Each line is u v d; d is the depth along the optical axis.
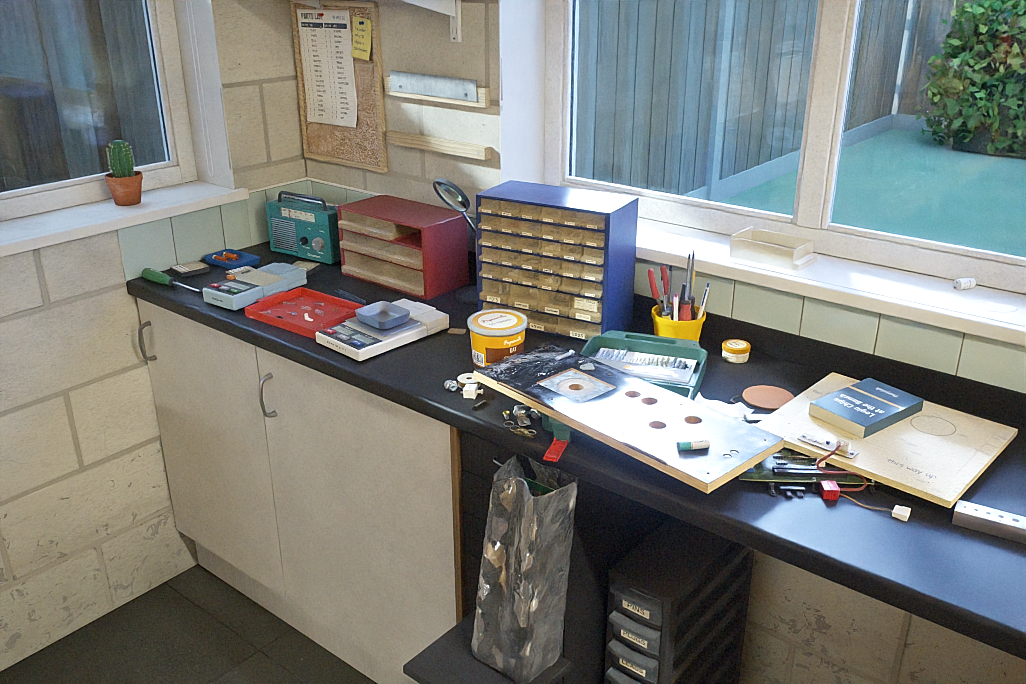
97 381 2.377
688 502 1.431
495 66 2.164
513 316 1.868
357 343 1.909
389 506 1.967
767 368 1.873
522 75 2.225
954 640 1.874
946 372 1.711
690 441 1.460
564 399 1.627
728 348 1.890
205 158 2.588
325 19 2.458
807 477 1.468
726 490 1.459
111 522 2.509
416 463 1.862
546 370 1.736
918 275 1.851
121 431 2.464
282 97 2.595
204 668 2.376
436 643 1.737
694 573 1.810
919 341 1.725
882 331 1.764
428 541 1.918
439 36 2.245
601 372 1.728
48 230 2.187
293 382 2.054
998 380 1.657
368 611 2.150
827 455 1.474
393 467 1.915
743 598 2.061
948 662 1.898
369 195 2.570
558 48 2.241
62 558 2.424
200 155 2.599
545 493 1.640
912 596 1.234
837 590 2.014
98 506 2.466
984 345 1.653
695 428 1.530
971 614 1.193
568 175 2.363
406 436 1.855
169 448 2.543
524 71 2.227
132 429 2.488
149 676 2.350
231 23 2.417
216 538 2.531
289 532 2.269
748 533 1.372
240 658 2.409
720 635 2.046
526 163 2.321
